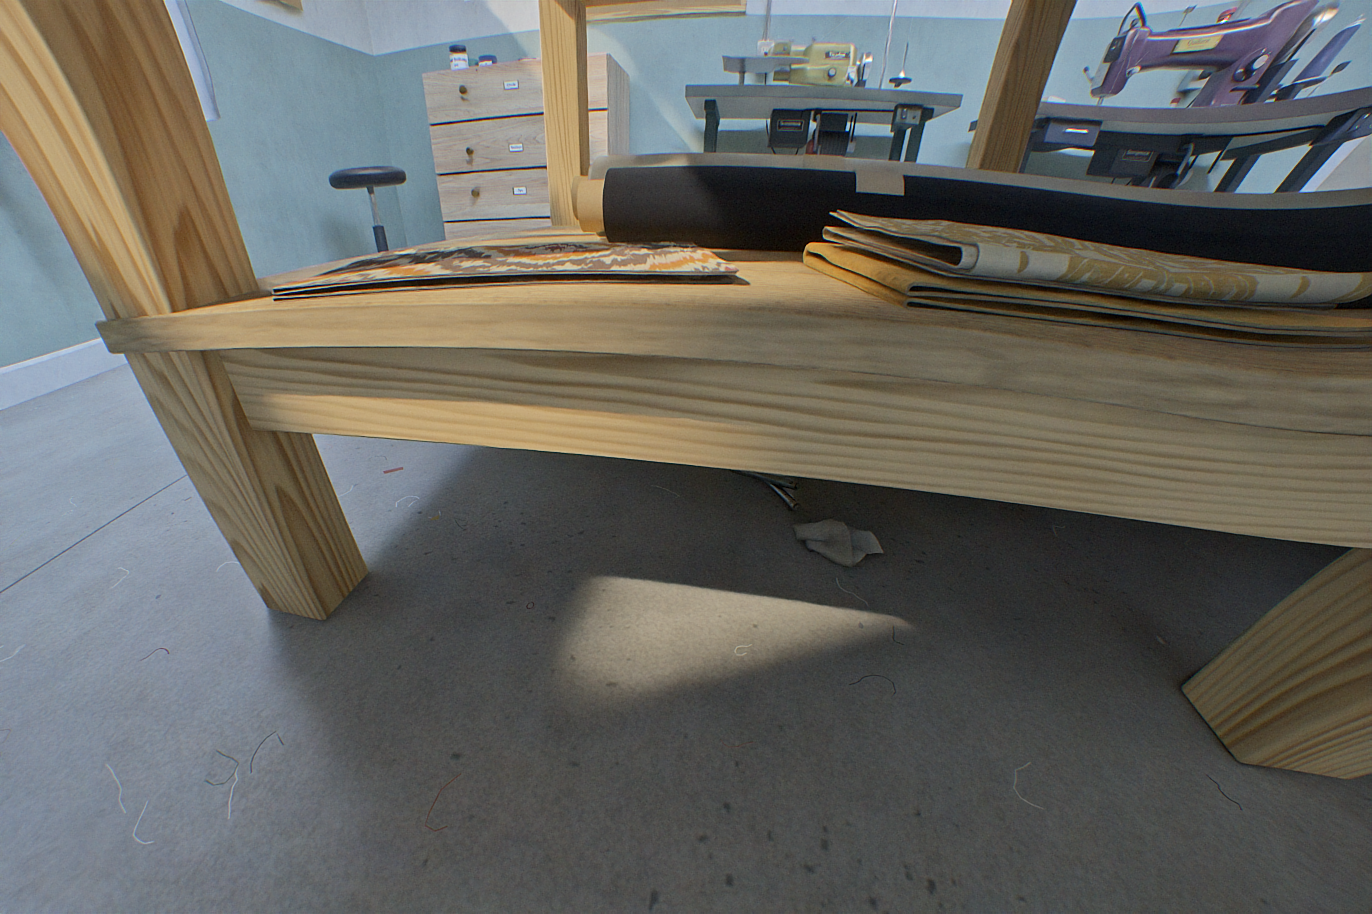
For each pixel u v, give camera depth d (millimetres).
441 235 2669
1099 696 366
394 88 2220
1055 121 1379
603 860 286
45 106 203
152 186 239
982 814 297
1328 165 1614
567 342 230
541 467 702
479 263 294
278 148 1776
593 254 323
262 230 1804
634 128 2162
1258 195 393
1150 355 172
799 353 209
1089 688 373
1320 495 201
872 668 403
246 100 1585
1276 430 190
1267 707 291
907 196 388
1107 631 425
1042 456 229
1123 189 415
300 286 258
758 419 255
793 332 204
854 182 399
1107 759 320
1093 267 190
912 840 287
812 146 1682
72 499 660
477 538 562
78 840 274
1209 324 195
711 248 477
